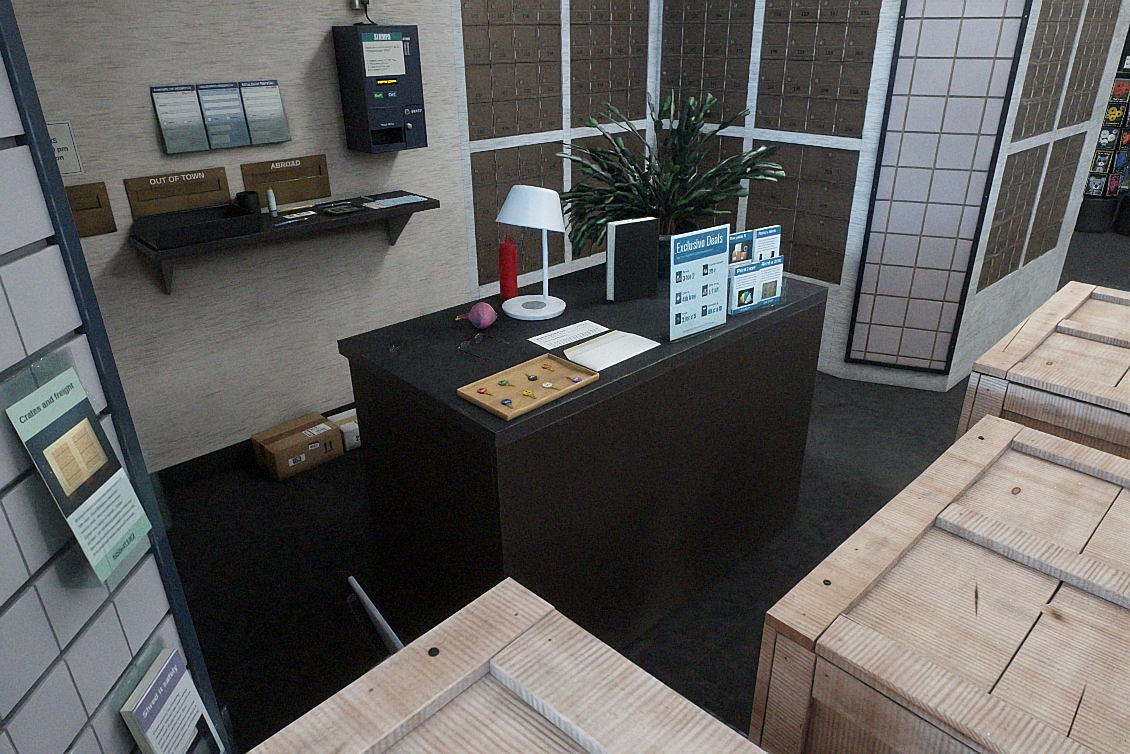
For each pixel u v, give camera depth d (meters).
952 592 1.024
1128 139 6.162
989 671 0.898
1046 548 1.078
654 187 2.530
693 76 3.958
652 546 2.115
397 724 0.632
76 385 0.802
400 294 3.423
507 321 2.127
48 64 2.286
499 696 0.680
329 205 2.963
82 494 0.789
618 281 2.232
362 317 3.323
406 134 2.978
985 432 1.386
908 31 3.114
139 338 2.710
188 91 2.568
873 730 0.895
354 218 2.827
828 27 3.355
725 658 2.146
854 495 2.883
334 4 2.823
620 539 1.990
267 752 0.607
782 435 2.471
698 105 3.988
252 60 2.686
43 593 0.769
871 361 3.722
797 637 0.940
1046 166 3.703
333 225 2.777
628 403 1.829
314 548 2.618
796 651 0.949
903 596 1.018
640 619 2.195
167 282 2.681
